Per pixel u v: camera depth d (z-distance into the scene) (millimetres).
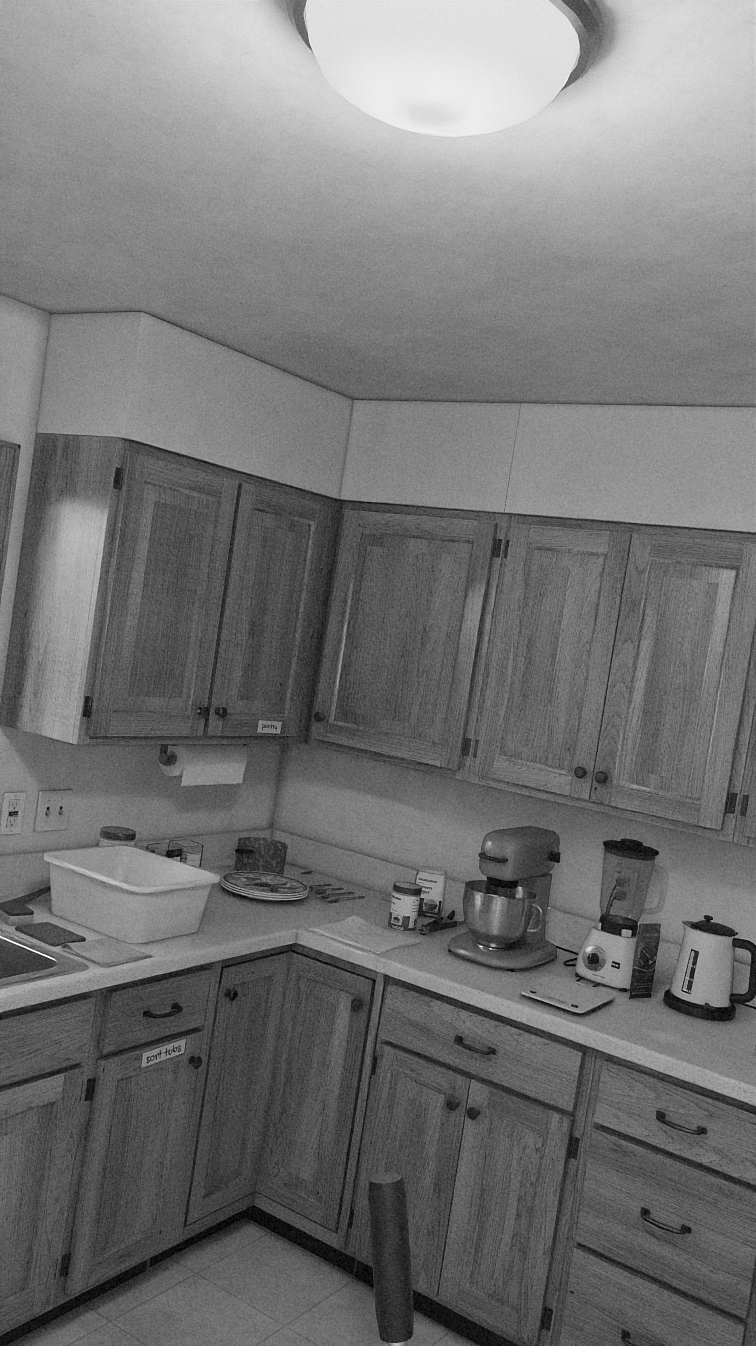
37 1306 2671
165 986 2858
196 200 1985
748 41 1237
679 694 2973
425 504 3413
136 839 3566
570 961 3322
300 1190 3251
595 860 3430
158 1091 2898
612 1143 2729
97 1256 2815
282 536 3405
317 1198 3219
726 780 2897
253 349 3081
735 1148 2572
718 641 2927
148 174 1896
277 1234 3390
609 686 3077
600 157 1574
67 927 2940
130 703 3017
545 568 3195
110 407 2886
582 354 2625
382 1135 3081
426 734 3392
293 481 3399
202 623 3188
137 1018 2794
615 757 3061
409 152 1651
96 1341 2804
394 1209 755
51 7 1390
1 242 2427
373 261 2173
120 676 2977
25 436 3015
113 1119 2792
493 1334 2990
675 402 2969
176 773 3432
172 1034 2937
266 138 1677
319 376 3303
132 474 2897
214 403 3086
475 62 1196
